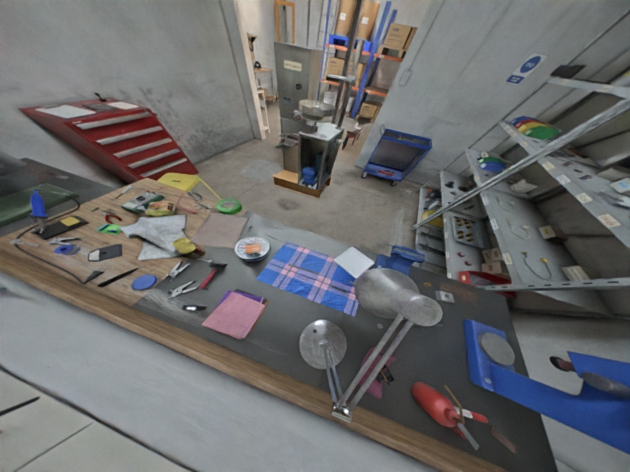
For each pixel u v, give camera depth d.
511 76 1.479
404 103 1.906
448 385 0.475
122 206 0.697
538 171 1.333
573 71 1.125
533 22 1.227
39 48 1.036
